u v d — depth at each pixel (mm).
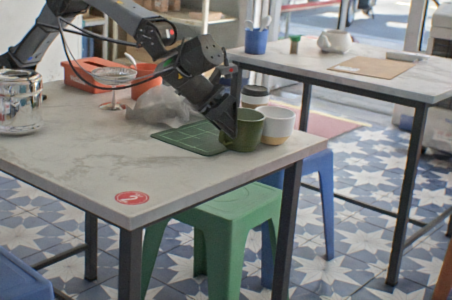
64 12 1420
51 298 1367
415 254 2410
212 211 1723
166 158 1333
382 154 3440
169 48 4473
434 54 3324
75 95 1754
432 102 1929
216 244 1712
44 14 1454
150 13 1338
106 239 2413
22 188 2816
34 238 2395
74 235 2431
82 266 2222
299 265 2295
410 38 3805
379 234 2552
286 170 1516
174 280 2164
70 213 2606
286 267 1585
